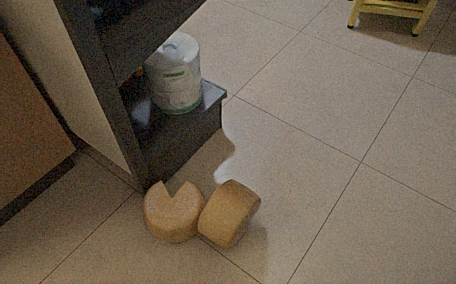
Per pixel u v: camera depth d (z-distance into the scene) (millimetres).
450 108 1433
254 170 1241
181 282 1001
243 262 1037
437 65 1603
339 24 1804
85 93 787
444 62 1616
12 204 1095
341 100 1461
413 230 1102
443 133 1350
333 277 1011
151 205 1026
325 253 1055
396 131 1356
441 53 1658
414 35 1729
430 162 1265
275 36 1738
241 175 1228
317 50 1669
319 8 1898
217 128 1329
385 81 1534
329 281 1004
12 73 853
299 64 1605
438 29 1779
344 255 1051
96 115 850
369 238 1085
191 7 833
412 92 1492
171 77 1014
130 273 1016
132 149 920
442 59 1630
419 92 1492
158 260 1040
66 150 1136
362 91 1495
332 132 1352
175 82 1033
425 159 1273
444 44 1701
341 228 1105
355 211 1142
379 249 1063
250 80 1536
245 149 1299
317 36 1739
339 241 1079
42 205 1152
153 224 994
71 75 762
